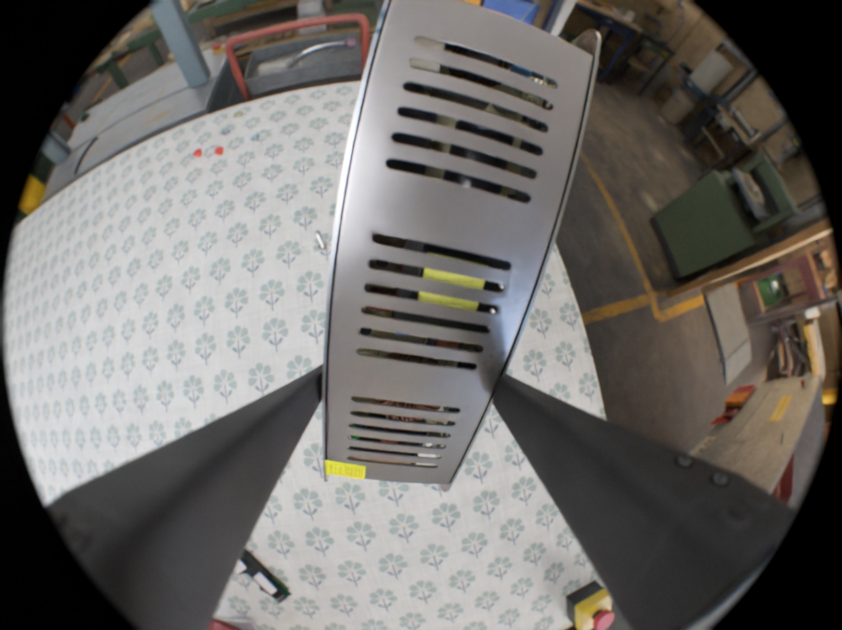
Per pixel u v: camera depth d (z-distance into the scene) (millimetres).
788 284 2058
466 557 332
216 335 363
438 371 98
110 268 353
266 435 57
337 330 88
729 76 1427
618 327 1461
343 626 277
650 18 1510
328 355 93
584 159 1788
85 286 335
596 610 272
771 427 556
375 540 326
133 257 366
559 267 461
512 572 330
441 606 305
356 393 100
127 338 334
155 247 378
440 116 89
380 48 53
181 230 392
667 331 1519
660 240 1690
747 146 1521
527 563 336
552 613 312
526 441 74
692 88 1818
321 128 476
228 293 380
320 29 1456
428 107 61
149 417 314
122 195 390
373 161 67
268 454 57
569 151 68
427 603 305
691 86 1809
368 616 288
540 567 336
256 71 650
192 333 357
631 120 2168
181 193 408
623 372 1398
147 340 341
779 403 629
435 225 76
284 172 441
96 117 527
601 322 1451
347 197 71
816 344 1212
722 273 1041
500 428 385
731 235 1091
